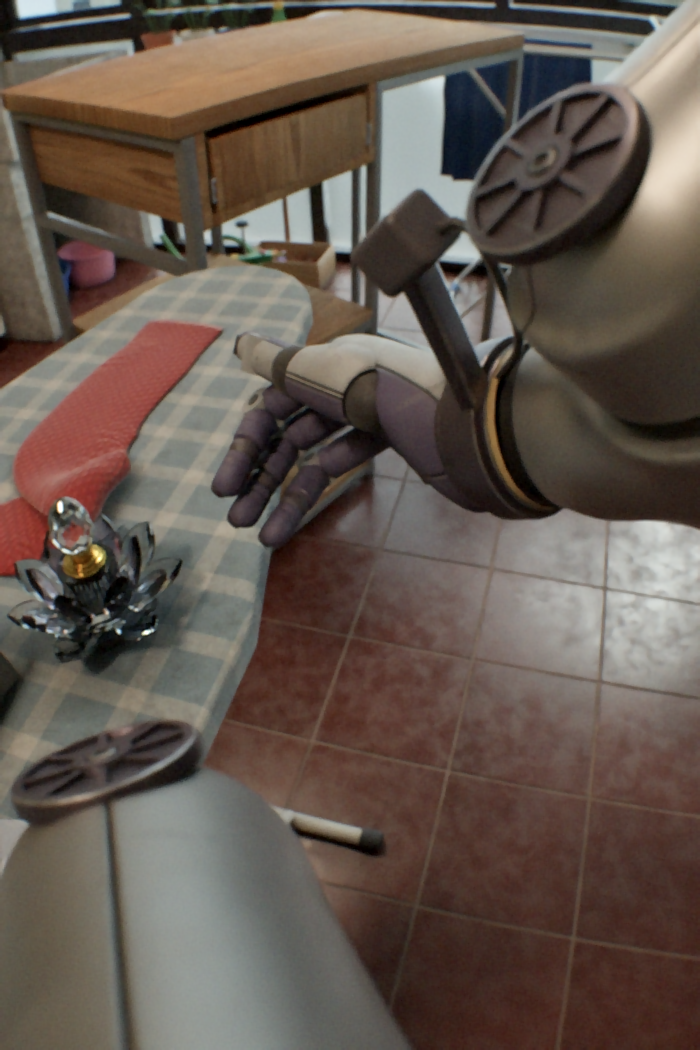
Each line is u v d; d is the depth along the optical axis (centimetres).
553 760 130.0
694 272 12.8
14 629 42.5
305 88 110.7
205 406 58.8
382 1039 8.2
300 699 142.0
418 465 27.8
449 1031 97.1
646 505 20.6
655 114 12.6
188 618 42.8
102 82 114.6
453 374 22.7
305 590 162.6
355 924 110.0
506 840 119.3
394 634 152.9
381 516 179.0
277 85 106.8
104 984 8.2
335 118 119.1
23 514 49.4
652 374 14.7
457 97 193.7
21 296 240.6
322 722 138.1
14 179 211.6
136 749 16.0
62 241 304.3
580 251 13.8
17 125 120.9
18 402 60.8
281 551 171.6
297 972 8.9
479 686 142.7
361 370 29.4
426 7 216.1
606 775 127.0
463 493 26.2
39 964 9.2
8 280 237.3
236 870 11.5
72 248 287.4
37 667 40.4
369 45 133.0
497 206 14.9
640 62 13.3
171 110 97.2
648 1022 95.5
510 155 15.3
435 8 215.6
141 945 8.9
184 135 97.6
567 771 128.2
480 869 115.8
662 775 126.1
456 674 145.0
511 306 17.1
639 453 17.9
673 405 15.6
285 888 11.6
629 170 12.3
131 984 8.1
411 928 109.3
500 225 14.6
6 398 61.4
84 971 8.6
